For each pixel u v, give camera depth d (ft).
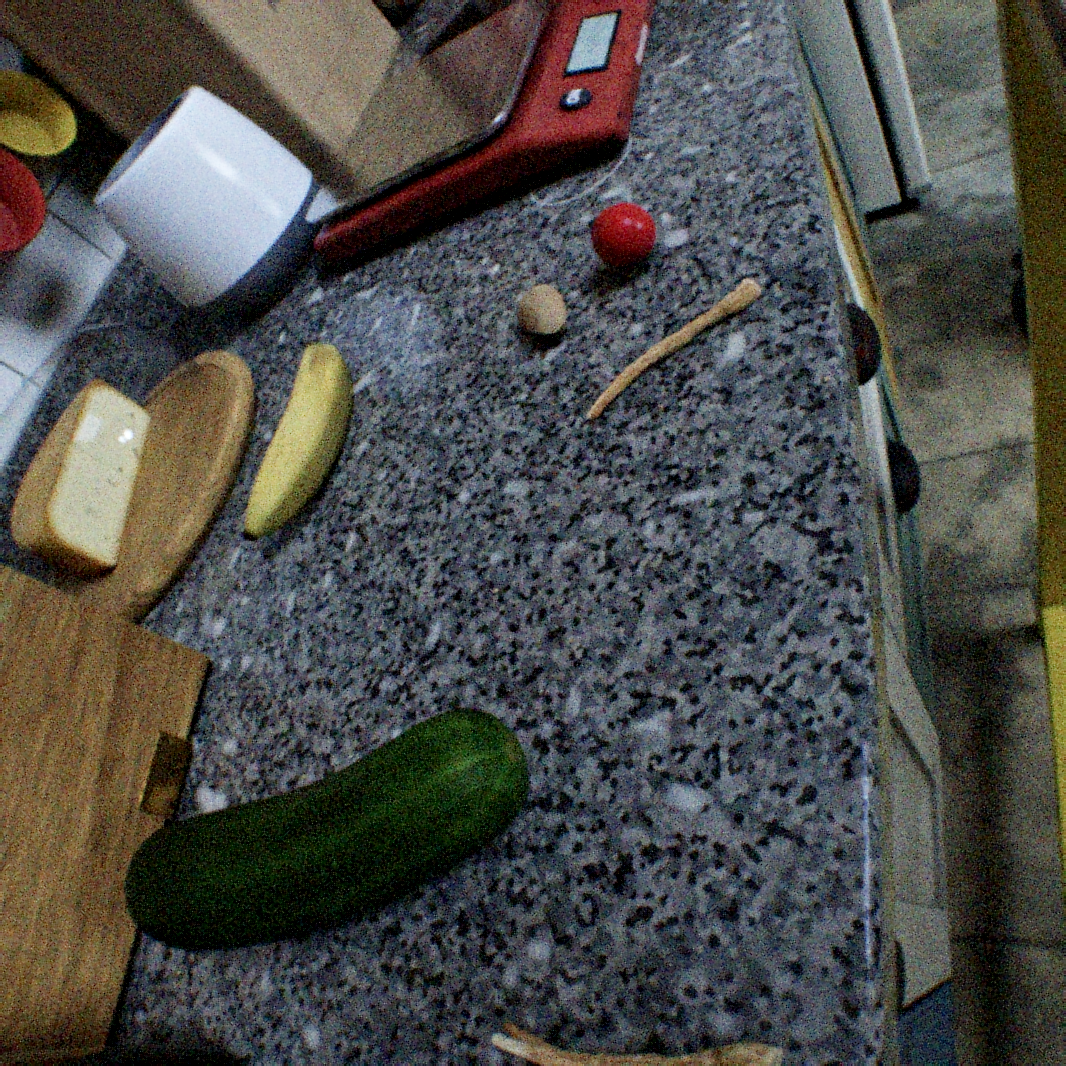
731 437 0.773
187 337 1.971
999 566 3.232
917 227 4.399
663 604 0.725
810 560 0.658
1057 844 2.597
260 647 1.067
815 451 0.708
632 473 0.826
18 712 0.834
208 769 1.005
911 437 3.793
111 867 0.891
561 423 0.929
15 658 0.844
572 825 0.664
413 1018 0.651
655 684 0.688
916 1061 1.466
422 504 1.007
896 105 3.814
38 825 0.825
